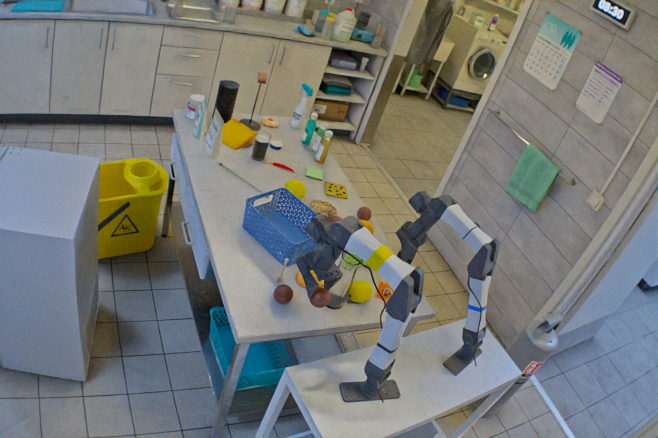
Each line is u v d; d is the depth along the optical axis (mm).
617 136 2184
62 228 1441
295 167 2256
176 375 2117
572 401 2670
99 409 1843
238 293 1552
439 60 5769
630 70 2070
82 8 3239
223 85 2340
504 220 2945
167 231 2782
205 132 2210
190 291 2229
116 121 3601
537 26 2609
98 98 3335
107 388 1937
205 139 2222
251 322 1474
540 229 2684
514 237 2870
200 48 3401
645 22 1940
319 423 1347
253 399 1881
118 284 2416
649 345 3393
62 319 1640
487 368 1710
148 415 1908
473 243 1567
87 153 3192
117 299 2339
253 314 1502
